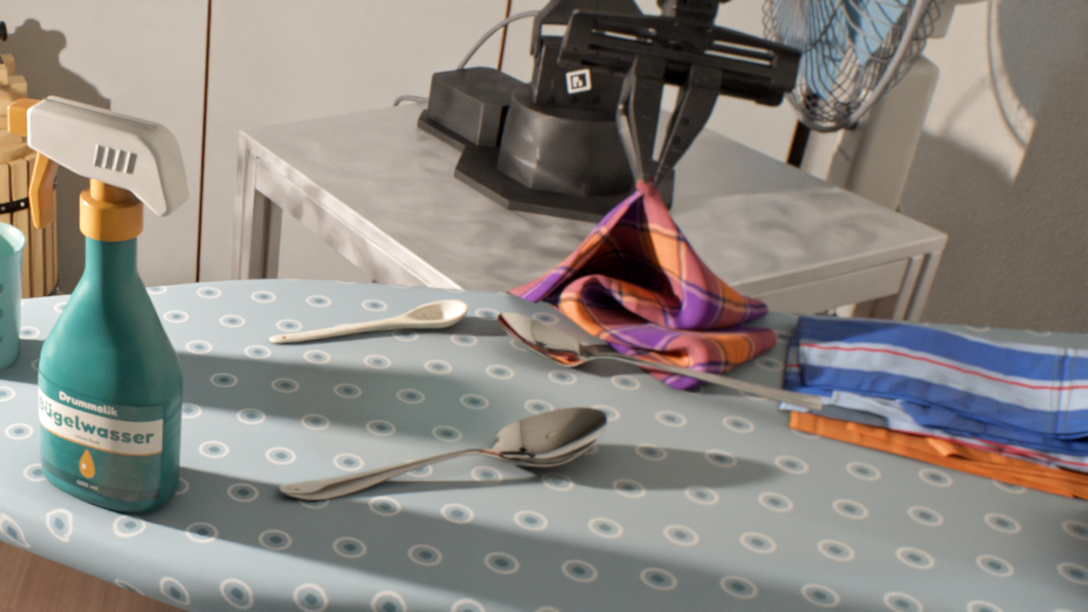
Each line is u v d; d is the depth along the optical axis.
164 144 0.642
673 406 0.833
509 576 0.689
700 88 0.874
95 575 0.733
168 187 0.642
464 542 0.713
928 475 0.769
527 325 0.900
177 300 0.954
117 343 0.689
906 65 1.366
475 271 1.131
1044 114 1.525
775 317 0.936
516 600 0.672
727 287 0.900
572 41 0.905
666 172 0.881
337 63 2.256
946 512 0.739
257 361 0.879
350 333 0.908
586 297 0.922
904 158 1.407
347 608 0.675
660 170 0.882
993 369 0.840
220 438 0.799
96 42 2.305
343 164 1.340
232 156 2.366
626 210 0.913
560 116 1.232
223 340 0.904
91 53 2.316
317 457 0.782
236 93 2.309
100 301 0.684
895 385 0.826
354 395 0.843
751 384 0.827
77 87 2.350
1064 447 0.769
